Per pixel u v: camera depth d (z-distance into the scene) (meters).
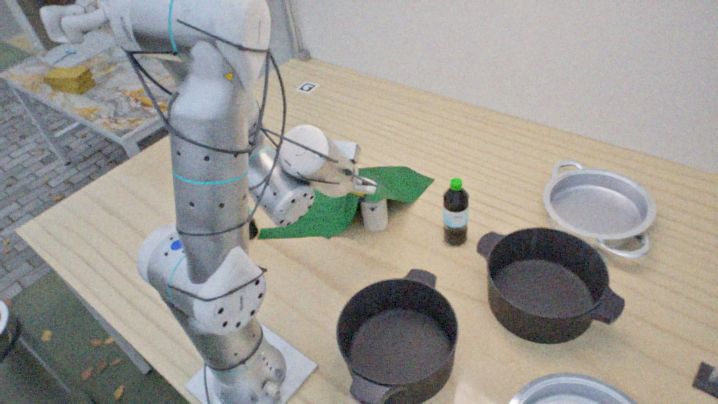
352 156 1.014
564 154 1.498
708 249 1.181
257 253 1.355
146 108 2.464
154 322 1.227
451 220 1.215
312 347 1.120
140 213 1.543
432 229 1.339
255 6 0.597
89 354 2.286
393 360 1.064
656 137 1.402
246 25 0.583
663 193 1.331
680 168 1.392
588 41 1.363
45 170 3.463
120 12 0.597
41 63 3.049
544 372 1.010
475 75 1.673
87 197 1.638
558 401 0.955
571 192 1.364
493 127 1.642
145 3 0.590
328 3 1.912
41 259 2.800
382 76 1.962
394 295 1.122
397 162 1.569
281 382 1.043
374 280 1.237
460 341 1.085
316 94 1.944
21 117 4.091
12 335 1.635
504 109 1.680
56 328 2.422
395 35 1.793
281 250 1.352
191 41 0.595
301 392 1.044
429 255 1.274
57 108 2.692
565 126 1.569
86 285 1.347
